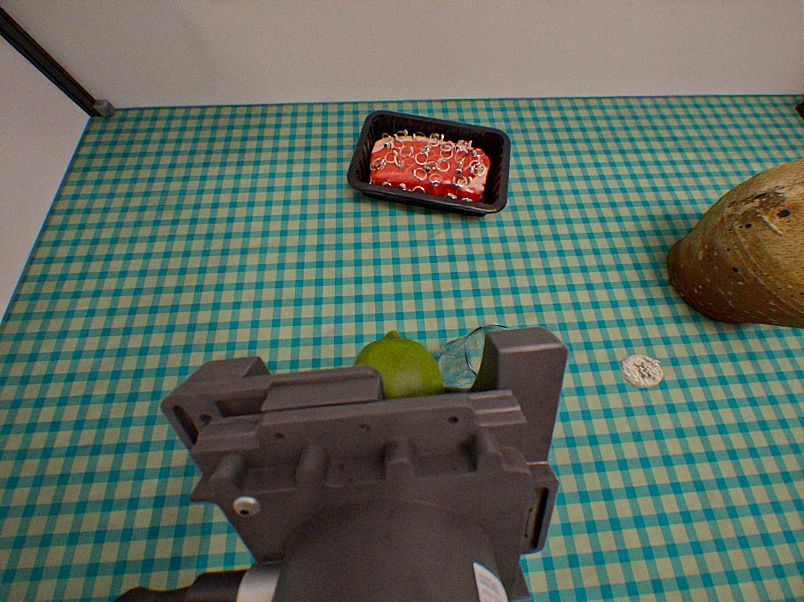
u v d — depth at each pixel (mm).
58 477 290
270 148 450
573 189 435
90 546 271
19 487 286
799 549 282
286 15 371
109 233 391
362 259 385
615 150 465
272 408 65
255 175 431
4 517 277
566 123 484
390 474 59
